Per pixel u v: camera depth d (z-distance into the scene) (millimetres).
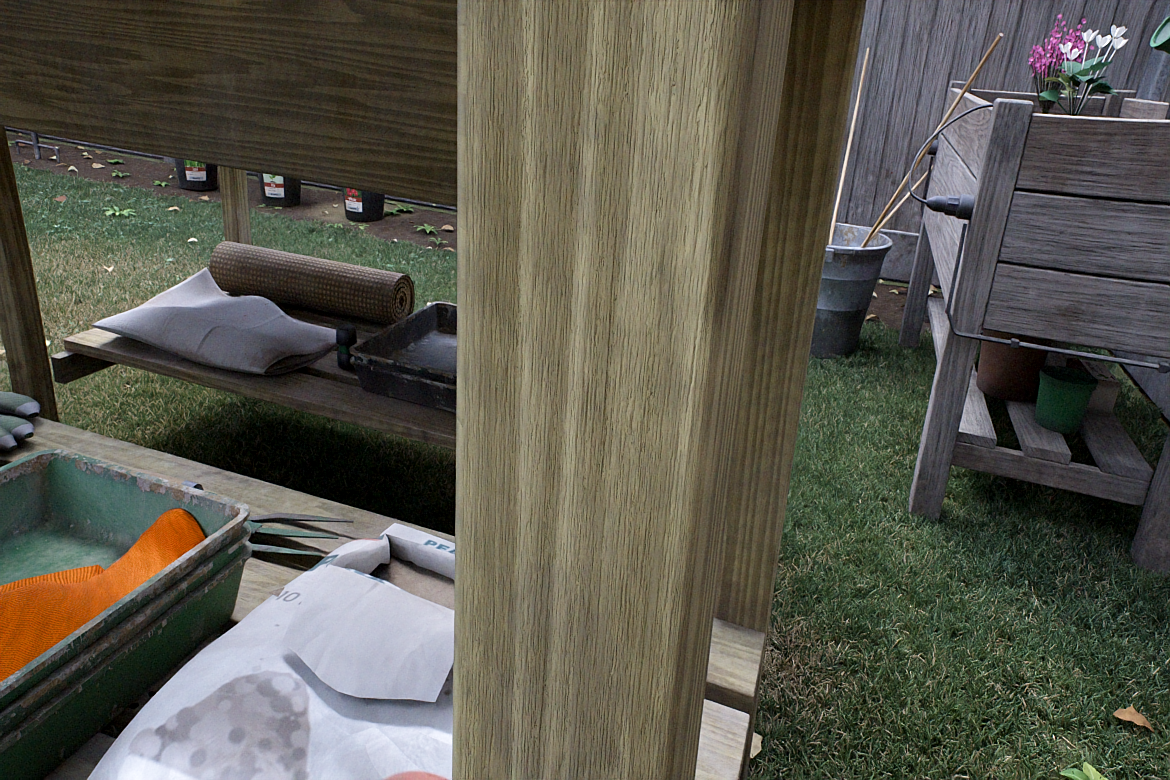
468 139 134
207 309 1401
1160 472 1335
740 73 118
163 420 1558
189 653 645
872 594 1246
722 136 120
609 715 158
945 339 1364
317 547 788
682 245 127
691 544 144
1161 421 1932
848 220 2997
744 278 150
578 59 125
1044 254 1277
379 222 3199
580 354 138
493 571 158
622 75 123
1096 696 1069
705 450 138
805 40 580
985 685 1070
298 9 971
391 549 690
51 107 1142
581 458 144
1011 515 1475
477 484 154
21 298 1282
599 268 133
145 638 579
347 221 3191
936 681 1070
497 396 147
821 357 2186
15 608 558
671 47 119
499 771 172
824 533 1373
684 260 127
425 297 2361
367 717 486
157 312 1335
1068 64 1649
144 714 506
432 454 1503
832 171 598
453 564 666
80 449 923
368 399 1234
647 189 126
